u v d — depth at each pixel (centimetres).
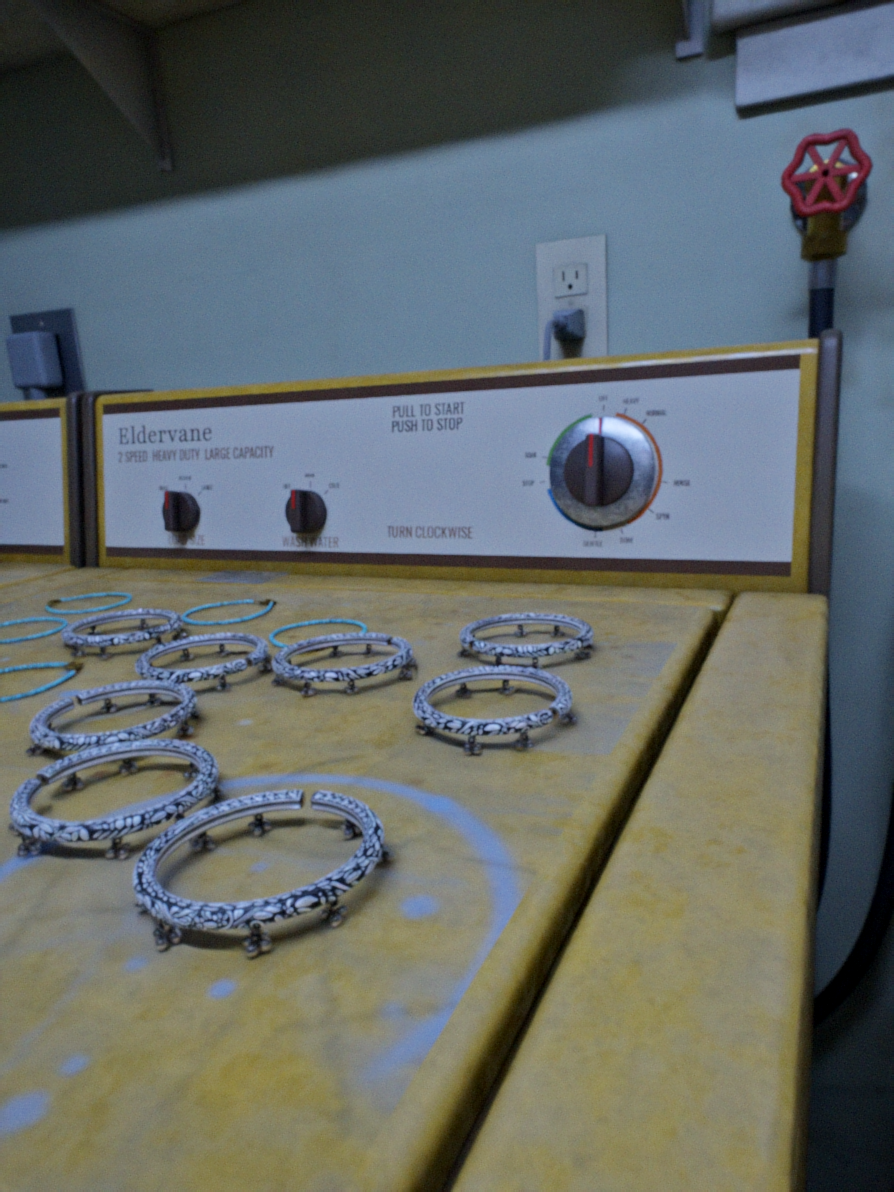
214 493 77.8
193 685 44.9
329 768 33.6
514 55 79.2
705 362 59.0
